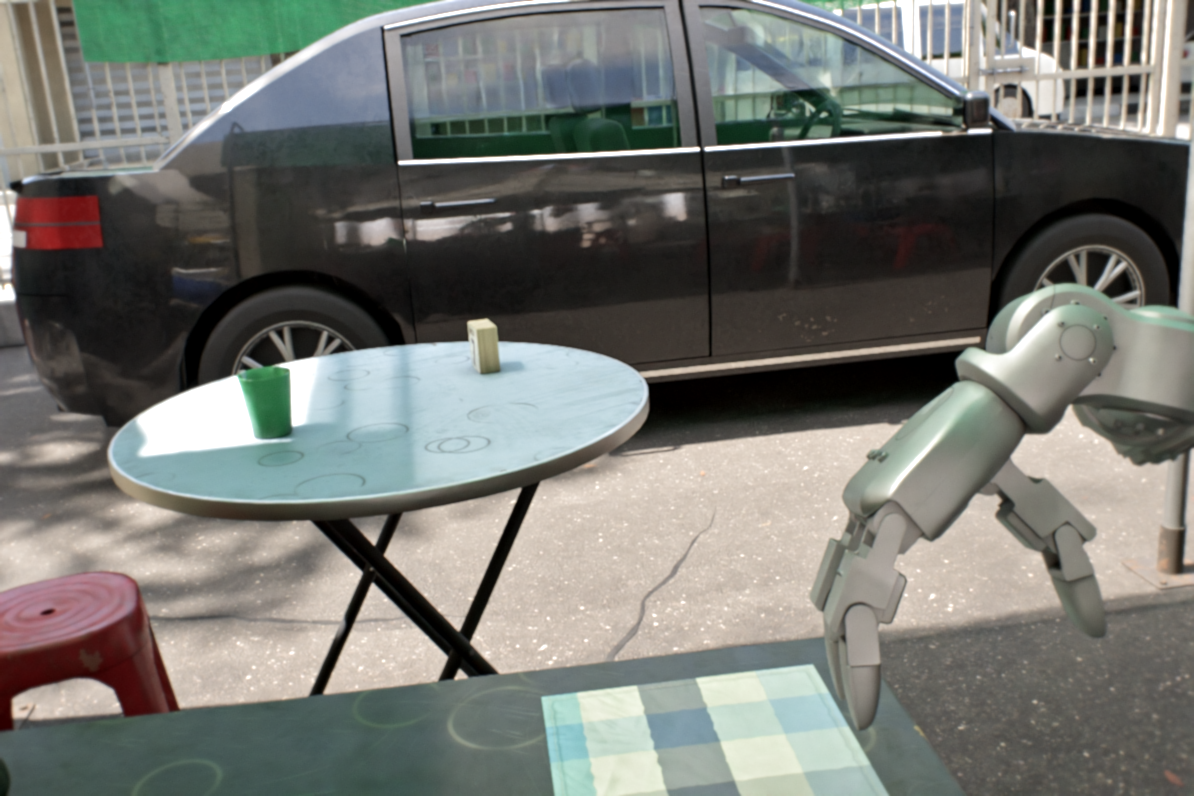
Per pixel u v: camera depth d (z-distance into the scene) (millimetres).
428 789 776
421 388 1798
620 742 813
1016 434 520
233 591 2858
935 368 4397
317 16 5837
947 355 4570
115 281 3428
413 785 781
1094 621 530
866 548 516
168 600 2835
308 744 839
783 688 867
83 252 3423
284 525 3273
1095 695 2142
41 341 3556
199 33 5787
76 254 3429
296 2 5802
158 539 3236
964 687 2200
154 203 3386
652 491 3332
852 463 3443
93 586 1855
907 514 511
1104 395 522
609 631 2519
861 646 508
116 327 3468
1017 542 2817
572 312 3592
